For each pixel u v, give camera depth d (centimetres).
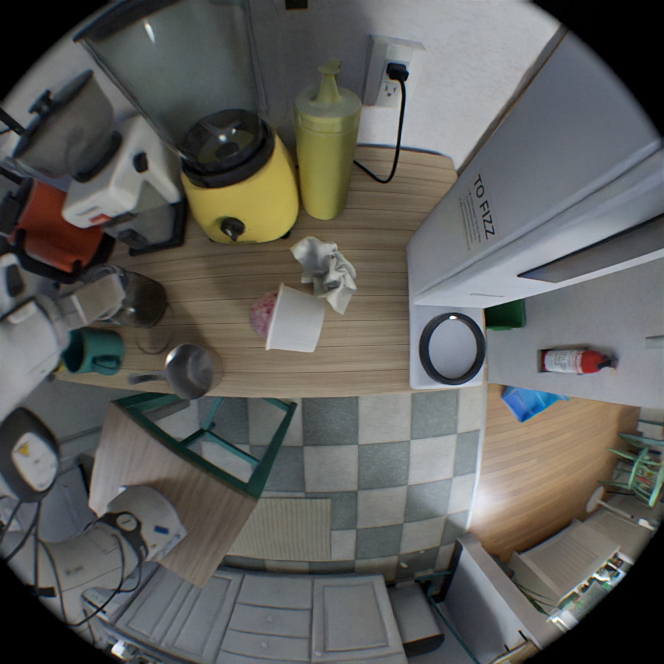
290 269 37.5
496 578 69.4
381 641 52.3
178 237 35.5
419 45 16.9
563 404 123.5
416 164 39.4
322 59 22.0
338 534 117.7
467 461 121.4
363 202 38.6
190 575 35.5
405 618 78.3
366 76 23.4
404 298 37.2
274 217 31.1
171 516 35.8
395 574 113.8
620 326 39.7
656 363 24.8
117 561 18.9
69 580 8.4
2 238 9.3
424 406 124.5
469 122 30.9
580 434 120.9
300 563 115.3
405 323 36.8
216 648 42.2
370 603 81.0
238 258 37.7
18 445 8.7
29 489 8.3
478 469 120.4
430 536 116.7
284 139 39.6
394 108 28.4
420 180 39.1
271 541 116.6
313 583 101.4
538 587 65.7
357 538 117.3
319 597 88.2
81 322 17.4
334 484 120.8
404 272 37.5
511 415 123.5
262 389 36.0
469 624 61.0
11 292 10.4
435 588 111.2
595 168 5.5
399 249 37.9
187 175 23.3
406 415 124.1
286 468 121.7
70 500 88.3
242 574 103.3
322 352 36.5
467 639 51.9
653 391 24.7
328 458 122.2
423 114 31.5
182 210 36.0
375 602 81.3
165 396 57.0
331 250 34.5
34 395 32.1
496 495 118.6
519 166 11.2
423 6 10.5
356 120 19.1
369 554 116.0
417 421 123.8
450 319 34.1
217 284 37.4
